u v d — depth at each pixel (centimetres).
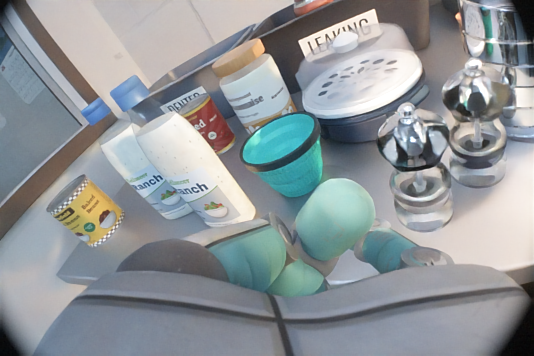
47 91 120.1
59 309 59.8
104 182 79.2
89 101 78.4
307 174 31.3
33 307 54.6
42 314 55.9
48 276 59.7
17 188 58.9
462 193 23.4
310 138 28.4
